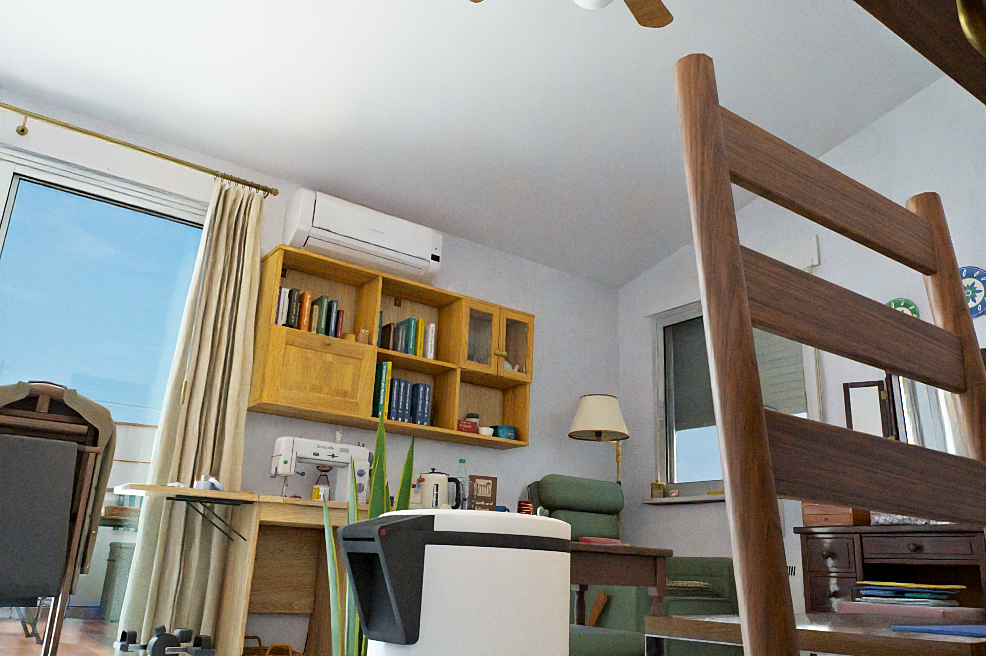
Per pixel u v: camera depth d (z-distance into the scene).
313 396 3.509
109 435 2.922
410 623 1.064
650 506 4.599
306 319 3.674
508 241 4.600
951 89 3.649
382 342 4.014
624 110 3.706
